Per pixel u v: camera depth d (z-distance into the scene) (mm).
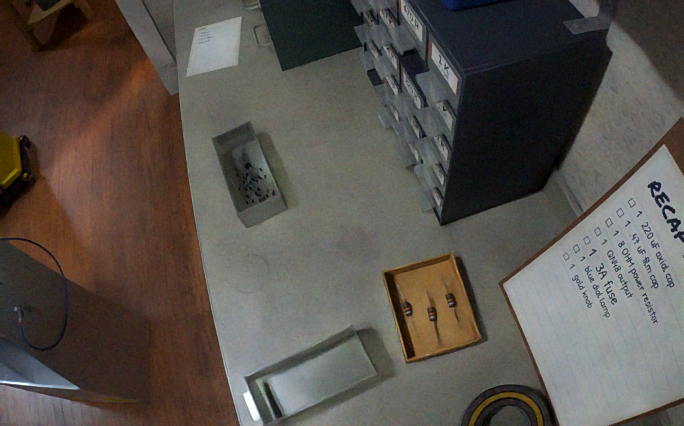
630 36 311
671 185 300
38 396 1384
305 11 639
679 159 289
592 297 395
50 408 1359
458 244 562
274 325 541
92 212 1755
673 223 301
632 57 321
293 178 635
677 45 255
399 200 600
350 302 544
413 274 548
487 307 520
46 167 1931
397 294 539
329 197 614
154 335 1475
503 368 484
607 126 404
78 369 1002
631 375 343
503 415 458
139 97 2037
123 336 1297
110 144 1922
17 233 1769
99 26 2453
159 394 1372
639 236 338
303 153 653
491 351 495
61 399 1376
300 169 641
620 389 355
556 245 438
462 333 507
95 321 1155
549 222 559
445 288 535
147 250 1636
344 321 534
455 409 470
